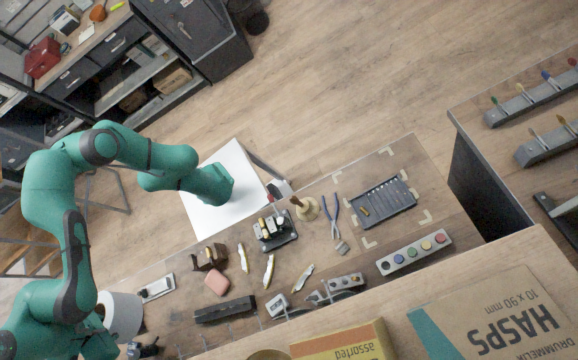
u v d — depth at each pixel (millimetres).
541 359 334
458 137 983
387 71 2006
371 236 938
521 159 768
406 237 896
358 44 2158
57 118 2641
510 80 857
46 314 678
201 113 2630
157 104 2727
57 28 2124
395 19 2088
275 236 1046
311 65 2280
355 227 966
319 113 2136
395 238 908
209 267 1141
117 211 2548
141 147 994
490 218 1096
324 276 964
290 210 1077
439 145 1742
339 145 2005
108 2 2055
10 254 2432
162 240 2419
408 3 2080
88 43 2012
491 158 823
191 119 2662
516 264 425
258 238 1015
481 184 1003
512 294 360
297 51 2374
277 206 1103
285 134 2206
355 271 929
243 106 2450
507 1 1803
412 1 2071
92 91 2668
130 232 2595
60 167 763
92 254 2722
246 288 1065
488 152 830
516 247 431
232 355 563
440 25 1939
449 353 370
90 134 801
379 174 981
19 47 2324
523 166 776
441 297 412
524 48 1693
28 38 2290
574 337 328
